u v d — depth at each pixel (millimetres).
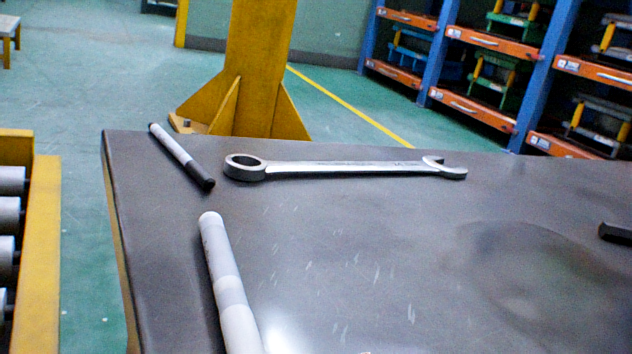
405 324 309
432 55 4087
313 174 511
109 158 451
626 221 565
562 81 3871
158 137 507
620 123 2944
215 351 257
